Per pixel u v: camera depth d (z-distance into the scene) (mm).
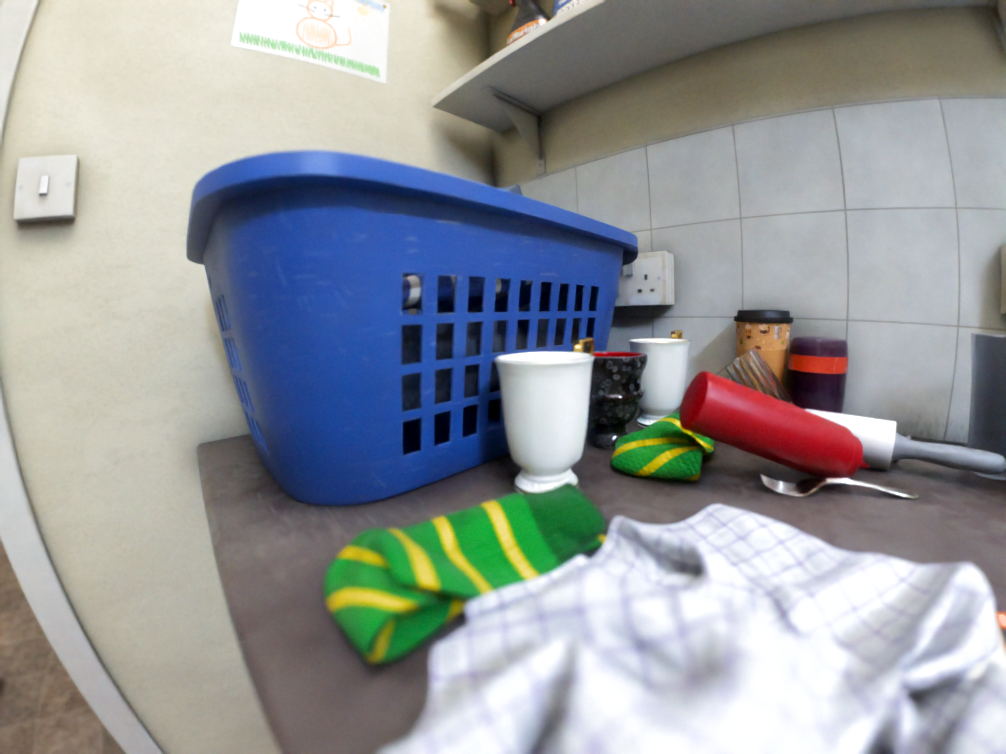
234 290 252
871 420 309
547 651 105
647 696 84
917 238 337
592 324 627
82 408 364
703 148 519
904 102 301
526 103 684
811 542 194
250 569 216
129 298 401
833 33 337
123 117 343
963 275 302
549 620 139
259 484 353
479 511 242
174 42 359
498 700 93
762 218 481
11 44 175
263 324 251
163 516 450
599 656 99
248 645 154
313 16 500
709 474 348
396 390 307
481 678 137
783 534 208
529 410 302
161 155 397
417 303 316
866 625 128
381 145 648
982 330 293
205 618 488
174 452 463
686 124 532
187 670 456
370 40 587
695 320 583
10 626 728
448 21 699
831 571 169
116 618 383
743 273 517
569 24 445
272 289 241
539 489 325
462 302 335
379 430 305
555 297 430
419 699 134
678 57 503
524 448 315
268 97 488
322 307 253
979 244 278
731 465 364
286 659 148
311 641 162
